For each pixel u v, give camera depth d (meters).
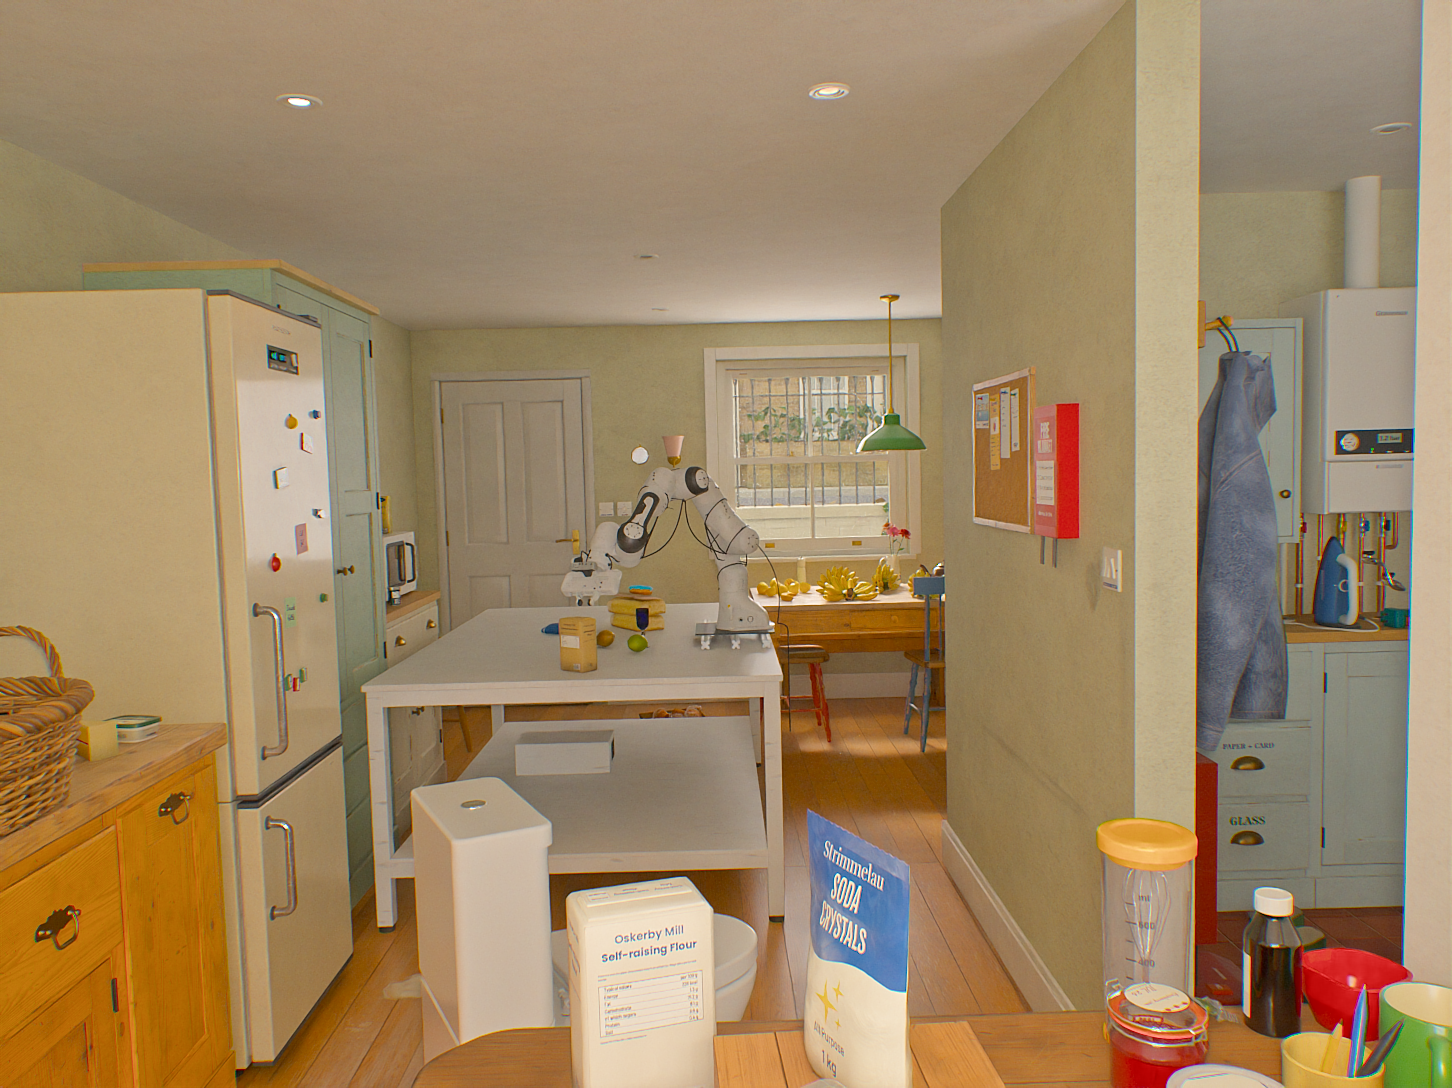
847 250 4.522
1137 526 2.154
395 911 3.515
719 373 6.774
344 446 3.790
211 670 2.559
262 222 3.773
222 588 2.558
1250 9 2.186
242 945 2.624
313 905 2.916
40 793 1.811
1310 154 3.253
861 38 2.284
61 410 2.510
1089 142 2.351
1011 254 2.962
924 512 6.780
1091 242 2.355
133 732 2.335
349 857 3.657
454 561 6.760
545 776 4.371
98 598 2.543
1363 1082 0.849
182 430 2.518
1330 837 3.483
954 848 3.780
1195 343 2.130
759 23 2.194
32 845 1.791
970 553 3.514
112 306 2.495
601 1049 0.935
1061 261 2.554
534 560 6.767
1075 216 2.451
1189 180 2.107
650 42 2.277
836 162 3.210
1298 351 3.546
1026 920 2.987
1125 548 2.209
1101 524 2.340
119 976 2.093
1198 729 2.206
